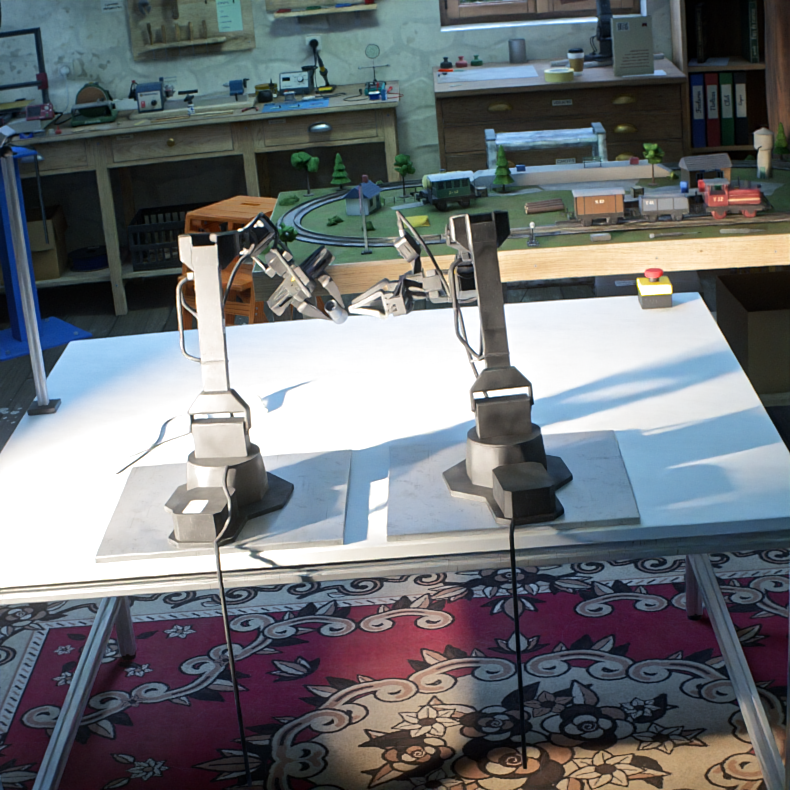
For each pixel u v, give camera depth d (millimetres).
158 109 6918
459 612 4260
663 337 3521
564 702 3805
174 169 7410
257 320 5751
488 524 2676
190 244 2718
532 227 4394
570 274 4422
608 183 5066
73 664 4175
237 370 3550
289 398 3353
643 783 3473
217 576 2710
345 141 6795
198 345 3743
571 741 3648
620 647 4019
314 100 6870
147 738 3812
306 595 4424
